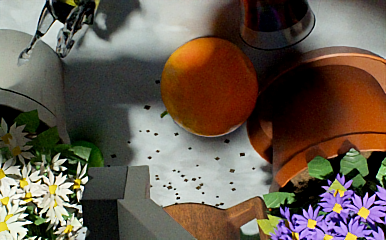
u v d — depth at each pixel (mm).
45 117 432
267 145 580
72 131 574
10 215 370
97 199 142
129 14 488
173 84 461
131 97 548
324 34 509
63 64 520
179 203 653
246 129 581
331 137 455
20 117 405
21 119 407
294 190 483
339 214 404
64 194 395
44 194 395
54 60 499
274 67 531
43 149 399
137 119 567
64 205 399
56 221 409
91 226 145
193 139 587
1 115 440
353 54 496
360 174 423
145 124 571
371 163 463
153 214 135
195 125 467
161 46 511
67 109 555
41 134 399
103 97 546
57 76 491
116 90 541
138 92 544
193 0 481
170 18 492
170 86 464
